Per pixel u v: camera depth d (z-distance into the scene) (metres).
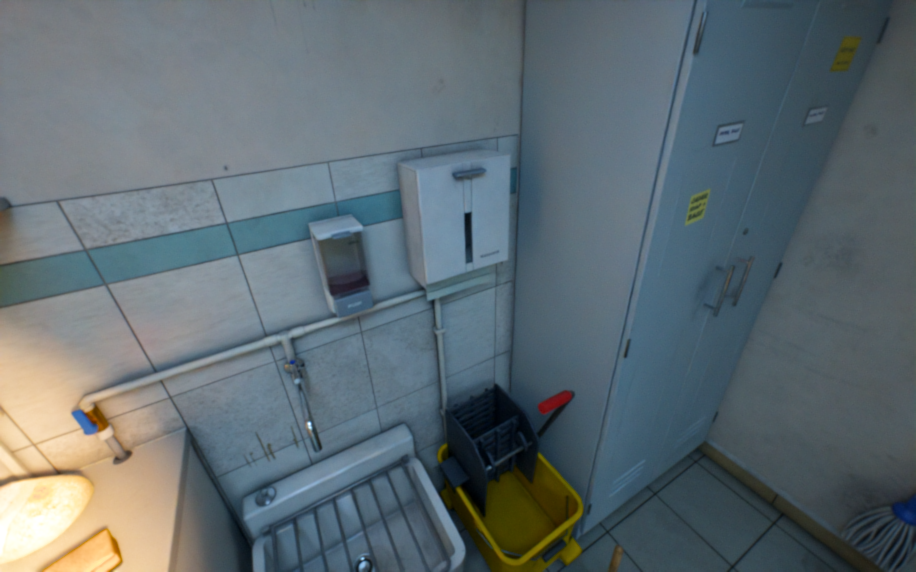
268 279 0.918
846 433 1.261
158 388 0.893
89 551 0.680
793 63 0.818
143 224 0.752
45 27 0.599
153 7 0.646
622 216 0.870
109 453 0.898
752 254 1.130
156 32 0.659
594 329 1.052
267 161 0.822
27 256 0.688
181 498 0.818
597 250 0.965
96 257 0.736
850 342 1.187
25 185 0.657
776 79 0.811
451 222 0.961
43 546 0.728
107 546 0.685
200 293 0.855
